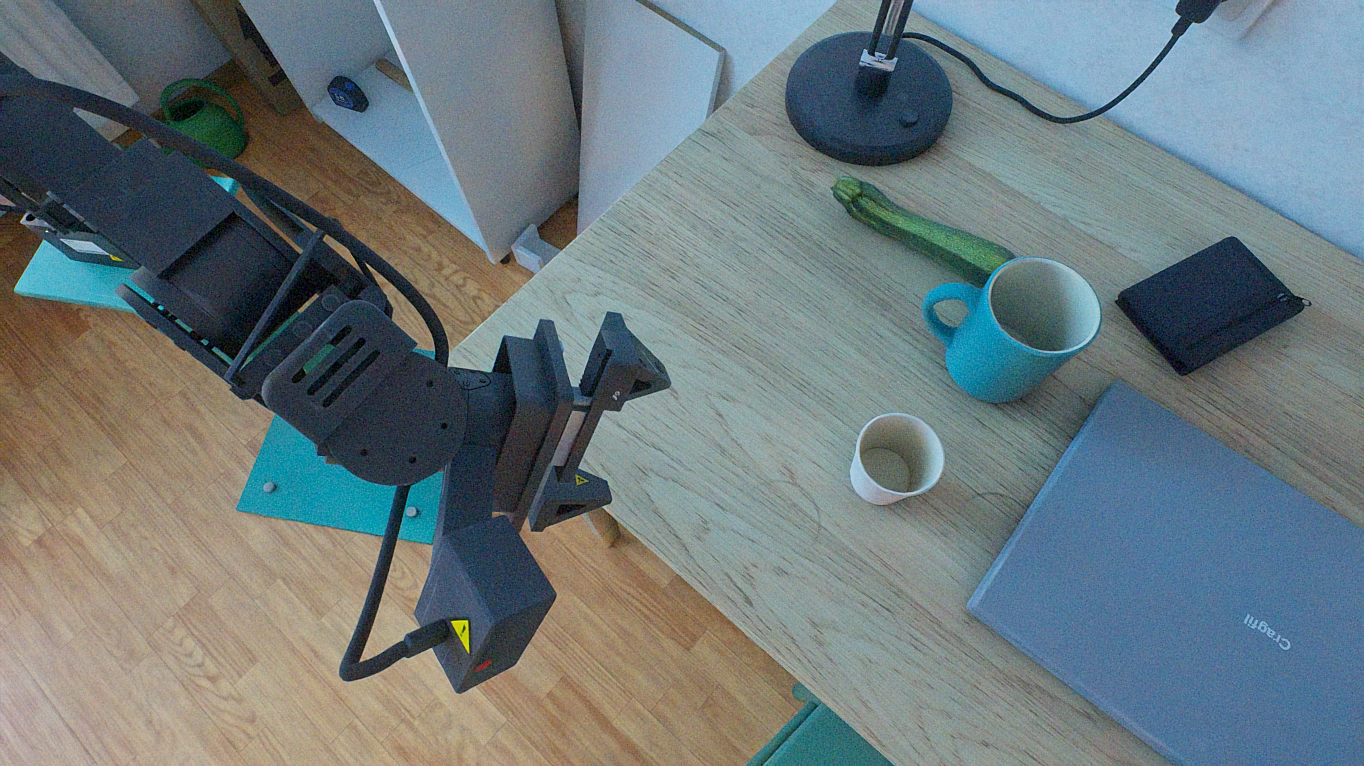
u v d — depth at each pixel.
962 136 0.694
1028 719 0.499
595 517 1.065
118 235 0.305
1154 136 0.699
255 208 1.593
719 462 0.573
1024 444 0.575
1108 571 0.514
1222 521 0.527
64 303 1.507
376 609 0.338
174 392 1.426
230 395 1.421
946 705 0.503
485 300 1.496
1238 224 0.652
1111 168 0.677
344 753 1.175
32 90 0.248
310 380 0.278
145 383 1.434
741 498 0.562
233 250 0.320
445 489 0.352
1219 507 0.531
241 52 1.539
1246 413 0.583
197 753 1.178
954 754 0.492
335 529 1.317
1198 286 0.605
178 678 1.223
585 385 0.376
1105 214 0.658
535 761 1.167
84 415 1.409
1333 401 0.586
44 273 0.767
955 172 0.678
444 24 1.030
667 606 1.257
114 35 1.490
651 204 0.669
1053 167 0.679
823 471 0.569
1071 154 0.684
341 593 1.273
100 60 1.412
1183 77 0.644
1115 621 0.501
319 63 1.561
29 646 1.246
